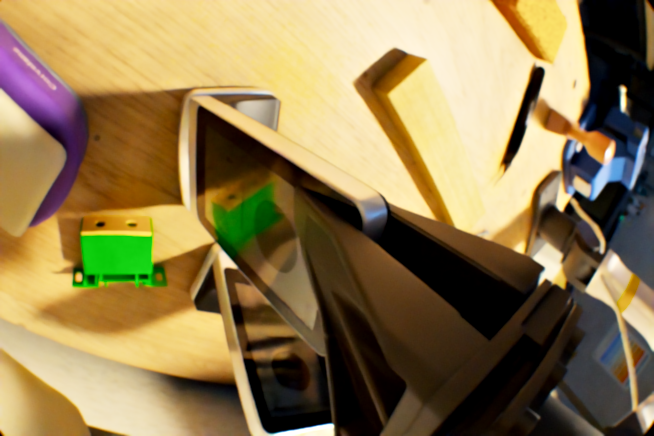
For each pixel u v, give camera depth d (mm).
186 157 191
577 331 77
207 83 183
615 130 431
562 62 340
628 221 2312
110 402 227
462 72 270
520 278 84
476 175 360
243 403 174
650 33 801
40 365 191
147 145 184
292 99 215
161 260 230
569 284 2304
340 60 215
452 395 53
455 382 55
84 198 177
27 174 105
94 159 170
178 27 156
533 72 319
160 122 181
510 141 361
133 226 198
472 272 89
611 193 2611
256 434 161
